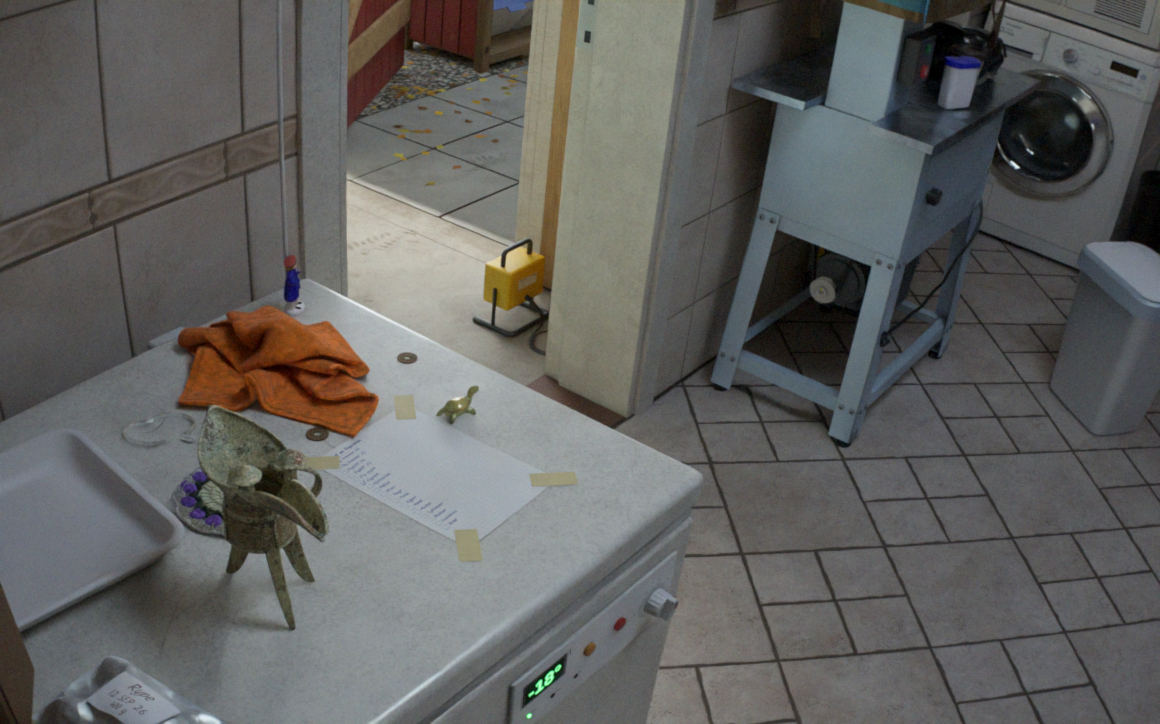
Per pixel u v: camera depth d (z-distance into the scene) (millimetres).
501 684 1123
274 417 1307
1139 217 3405
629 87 2348
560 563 1149
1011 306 3420
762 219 2640
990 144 2693
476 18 4598
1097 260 2739
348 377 1364
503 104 4418
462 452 1282
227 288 1590
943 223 2642
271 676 989
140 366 1367
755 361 2813
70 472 1187
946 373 3069
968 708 2078
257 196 1557
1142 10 3150
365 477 1232
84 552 1089
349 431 1290
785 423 2822
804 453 2726
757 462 2689
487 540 1168
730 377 2870
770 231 2642
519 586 1117
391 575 1114
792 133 2493
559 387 2866
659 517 1235
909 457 2746
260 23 1415
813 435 2789
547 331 3077
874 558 2431
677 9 2192
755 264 2701
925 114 2369
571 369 2824
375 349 1438
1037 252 3713
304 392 1344
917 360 2948
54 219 1301
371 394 1332
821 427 2819
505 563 1142
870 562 2420
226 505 972
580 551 1166
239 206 1539
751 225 2862
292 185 1601
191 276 1525
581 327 2741
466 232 3514
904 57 2268
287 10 1439
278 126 1457
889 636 2236
